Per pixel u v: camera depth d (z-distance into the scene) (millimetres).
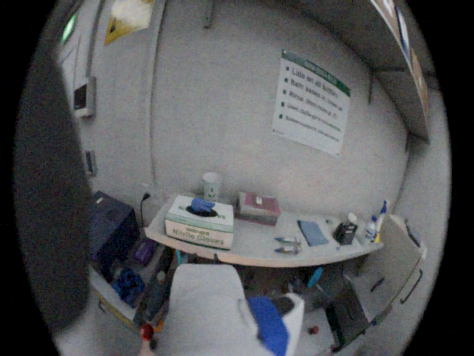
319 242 422
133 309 301
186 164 563
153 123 510
